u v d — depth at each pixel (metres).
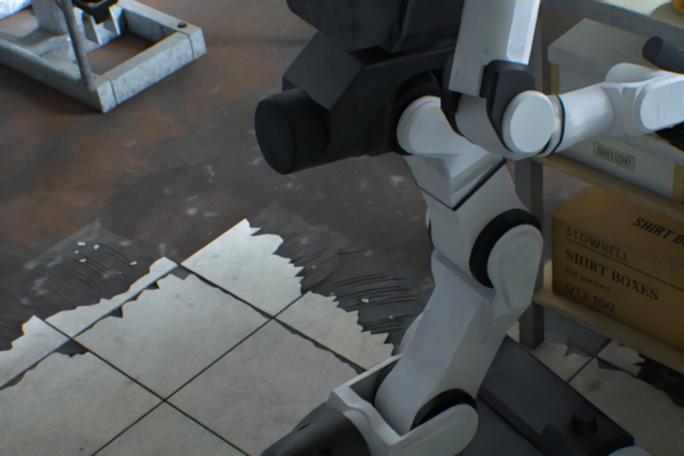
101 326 2.973
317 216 3.233
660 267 2.433
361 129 1.786
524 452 2.352
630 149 2.311
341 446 2.160
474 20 1.529
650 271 2.457
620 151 2.330
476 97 1.590
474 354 2.228
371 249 3.115
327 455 2.158
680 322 2.478
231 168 3.411
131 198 3.345
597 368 2.740
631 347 2.570
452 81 1.569
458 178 1.946
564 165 2.414
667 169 2.277
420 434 2.190
